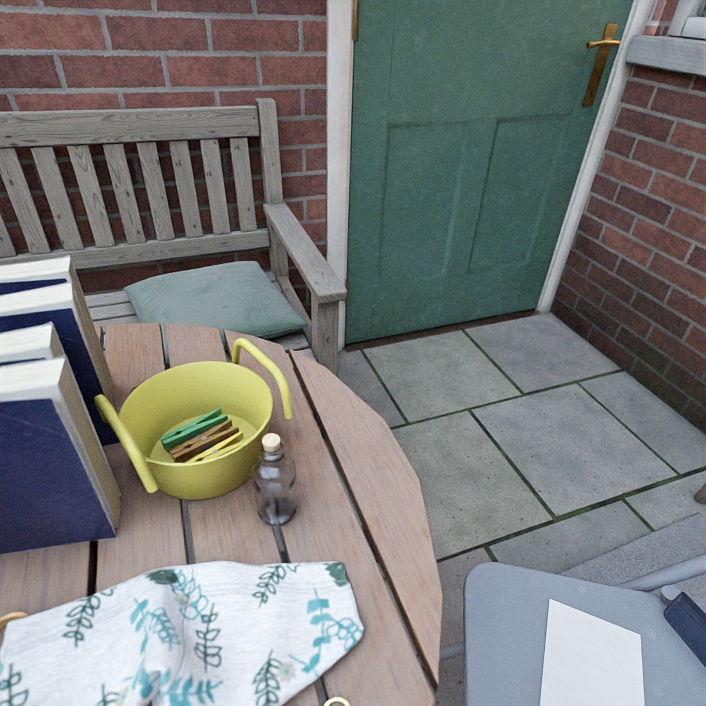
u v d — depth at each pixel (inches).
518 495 54.70
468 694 23.70
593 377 71.91
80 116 44.82
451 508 53.00
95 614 15.61
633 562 48.47
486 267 76.26
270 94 51.32
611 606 27.29
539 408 66.04
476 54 56.49
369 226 64.45
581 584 28.20
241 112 49.19
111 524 17.55
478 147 63.43
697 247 60.03
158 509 19.03
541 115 64.03
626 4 59.45
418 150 61.10
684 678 24.65
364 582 17.04
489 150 64.25
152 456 20.88
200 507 19.17
